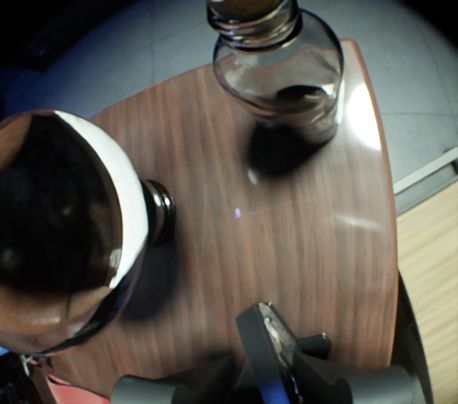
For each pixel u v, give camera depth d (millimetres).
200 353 169
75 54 1171
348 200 123
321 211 128
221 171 142
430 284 244
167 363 182
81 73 1166
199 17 880
